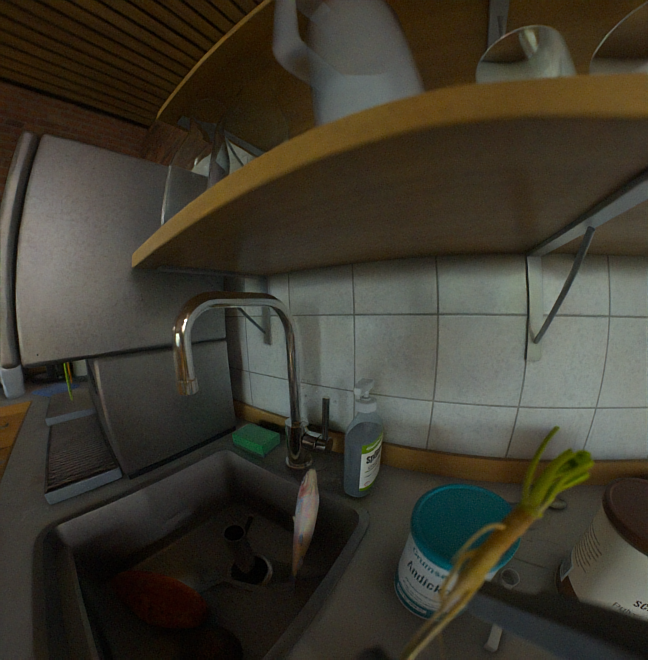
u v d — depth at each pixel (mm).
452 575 54
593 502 134
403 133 75
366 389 303
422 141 78
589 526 78
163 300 377
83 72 482
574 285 202
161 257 256
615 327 163
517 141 60
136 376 329
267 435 461
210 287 470
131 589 138
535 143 56
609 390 168
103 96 714
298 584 243
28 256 165
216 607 180
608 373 171
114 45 429
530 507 61
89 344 259
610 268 161
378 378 392
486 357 290
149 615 114
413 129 72
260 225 193
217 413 482
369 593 140
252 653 116
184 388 211
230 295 266
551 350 230
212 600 191
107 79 610
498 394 280
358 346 409
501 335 276
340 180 121
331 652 79
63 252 213
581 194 76
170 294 389
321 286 440
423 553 112
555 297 222
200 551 290
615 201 60
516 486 239
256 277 483
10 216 131
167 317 385
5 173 457
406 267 349
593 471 164
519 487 234
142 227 325
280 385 522
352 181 122
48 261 194
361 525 242
